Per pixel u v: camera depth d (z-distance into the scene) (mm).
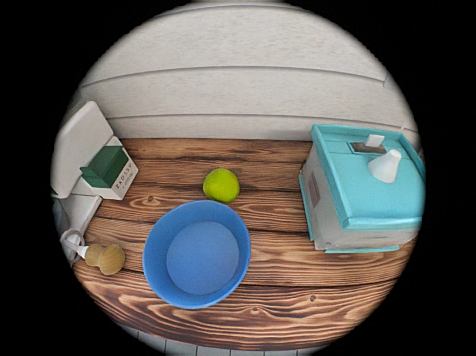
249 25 264
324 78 327
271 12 241
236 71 334
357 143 261
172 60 319
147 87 368
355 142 263
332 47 276
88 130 288
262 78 342
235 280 201
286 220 306
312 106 381
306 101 373
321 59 298
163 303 224
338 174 229
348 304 213
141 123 452
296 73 326
